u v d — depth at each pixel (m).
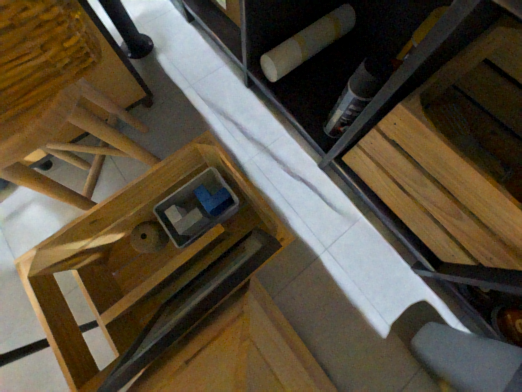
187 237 0.526
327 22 0.554
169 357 0.303
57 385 0.456
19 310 0.495
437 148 0.307
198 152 0.436
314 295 0.511
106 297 0.446
